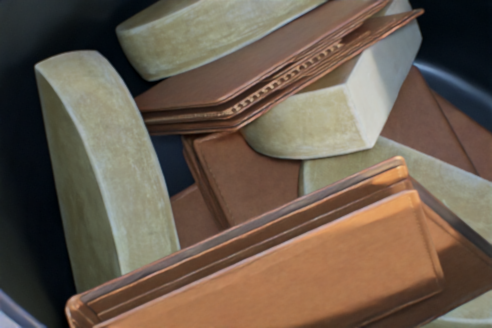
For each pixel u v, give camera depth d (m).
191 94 0.555
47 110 0.599
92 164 0.564
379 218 0.439
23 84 0.614
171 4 0.629
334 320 0.499
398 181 0.448
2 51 0.592
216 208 0.658
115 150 0.566
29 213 0.623
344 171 0.606
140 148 0.570
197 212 0.673
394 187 0.448
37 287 0.601
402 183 0.448
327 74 0.568
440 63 0.728
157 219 0.569
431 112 0.653
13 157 0.608
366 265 0.467
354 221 0.436
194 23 0.601
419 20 0.713
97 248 0.588
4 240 0.568
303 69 0.533
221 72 0.567
